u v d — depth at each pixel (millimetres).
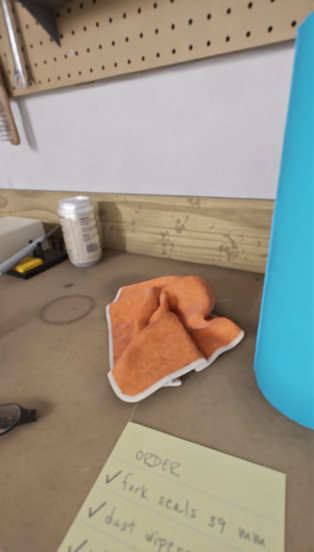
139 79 445
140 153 502
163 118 454
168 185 503
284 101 366
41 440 236
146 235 554
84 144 553
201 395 265
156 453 219
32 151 632
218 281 460
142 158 504
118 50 420
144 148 493
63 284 489
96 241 537
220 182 454
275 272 209
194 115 428
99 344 340
